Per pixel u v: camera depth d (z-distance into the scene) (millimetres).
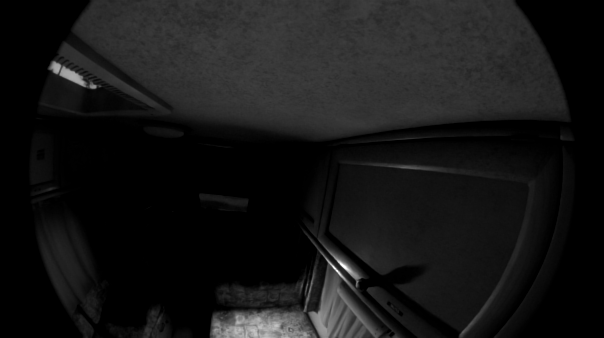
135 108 233
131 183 1054
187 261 1874
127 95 135
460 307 91
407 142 267
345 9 61
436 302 136
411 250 227
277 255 2405
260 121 422
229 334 697
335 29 83
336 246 455
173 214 1802
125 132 738
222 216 3019
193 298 1222
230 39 98
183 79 164
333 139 551
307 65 141
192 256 2050
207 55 118
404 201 268
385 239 295
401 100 170
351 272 361
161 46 80
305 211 758
